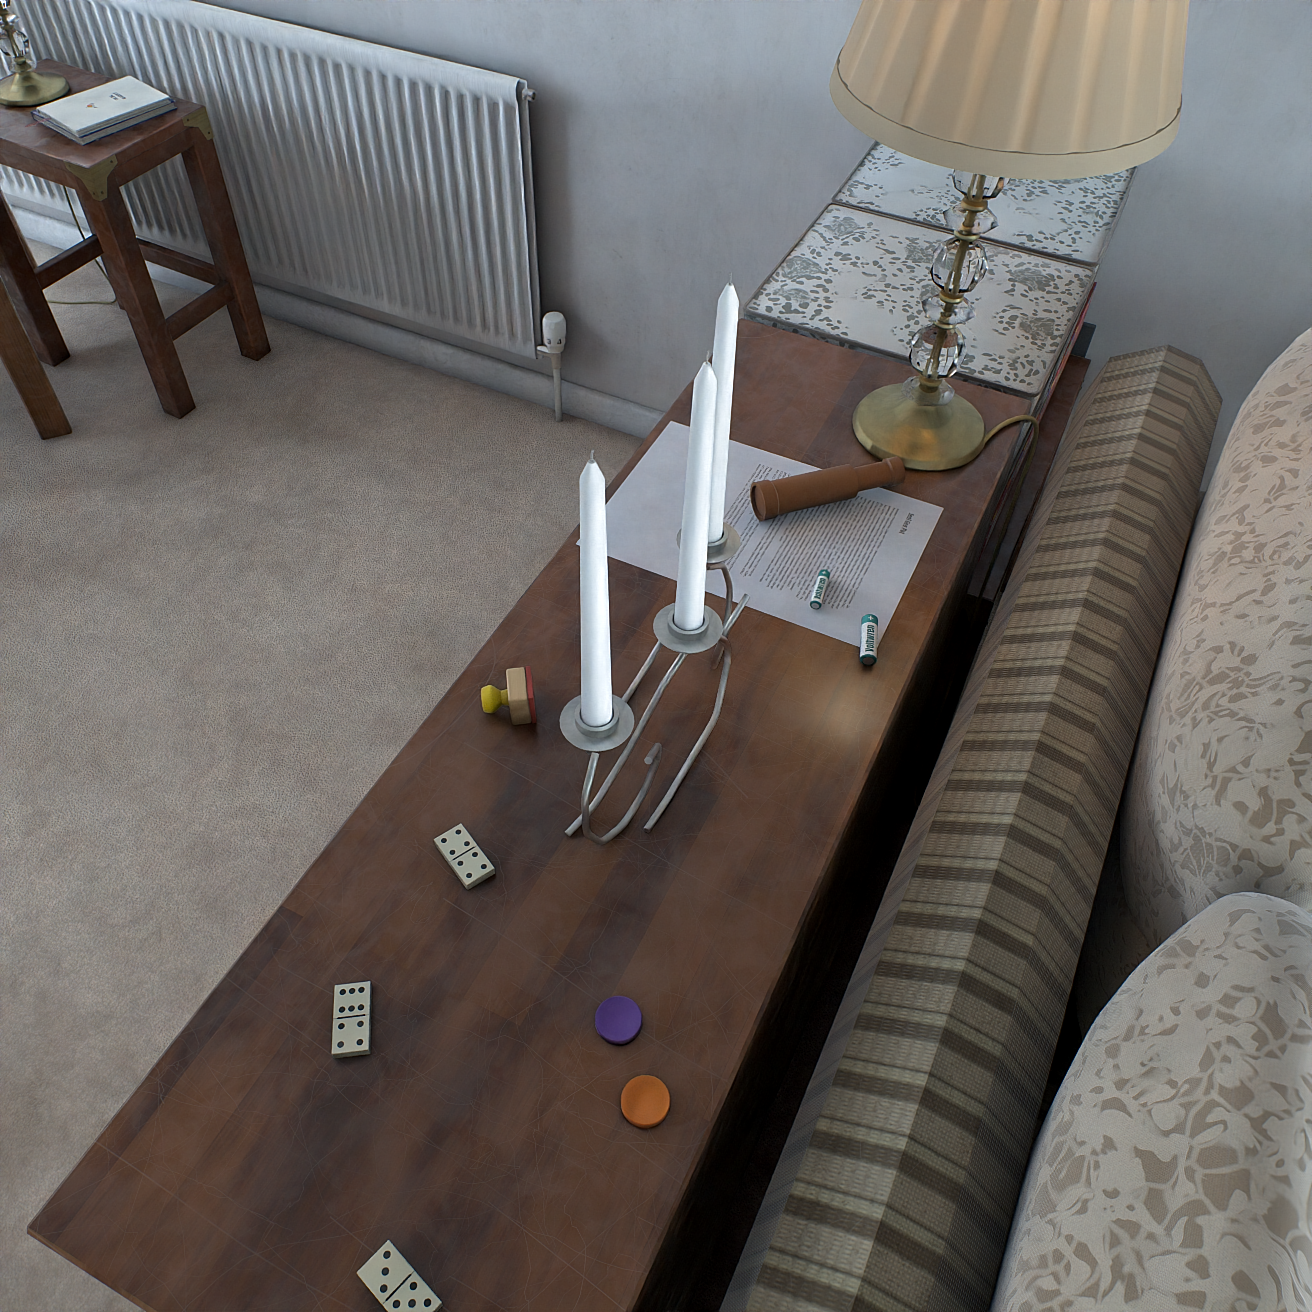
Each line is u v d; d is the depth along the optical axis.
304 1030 0.757
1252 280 1.672
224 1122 0.718
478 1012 0.767
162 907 1.691
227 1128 0.715
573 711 0.774
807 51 1.734
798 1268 0.688
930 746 1.699
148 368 2.370
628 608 1.014
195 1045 0.749
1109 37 0.789
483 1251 0.672
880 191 1.515
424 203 2.214
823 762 0.907
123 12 2.225
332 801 1.818
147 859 1.743
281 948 0.795
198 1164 0.701
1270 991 0.662
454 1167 0.702
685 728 0.927
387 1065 0.743
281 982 0.779
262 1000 0.770
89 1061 1.539
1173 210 1.655
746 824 0.868
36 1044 1.553
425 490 2.310
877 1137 0.728
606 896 0.826
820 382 1.240
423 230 2.273
